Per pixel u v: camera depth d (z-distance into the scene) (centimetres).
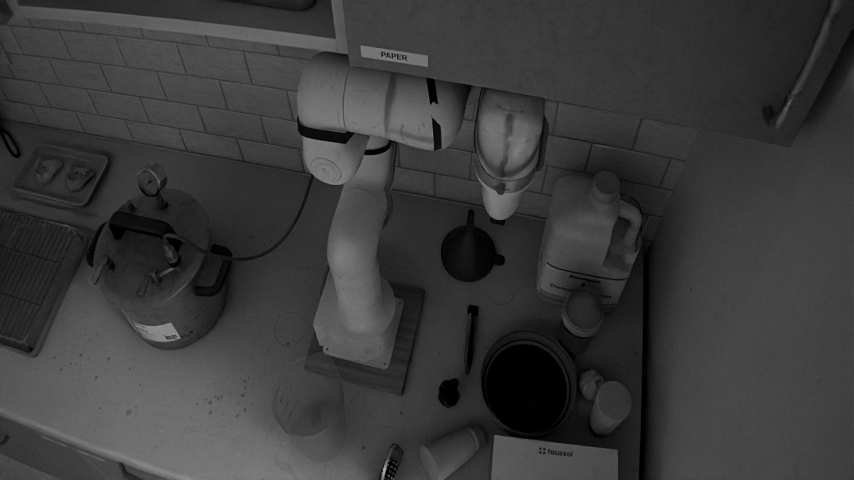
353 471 105.5
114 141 143.2
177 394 111.8
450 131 69.7
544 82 63.9
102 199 134.4
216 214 132.4
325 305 111.4
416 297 121.0
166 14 70.5
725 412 75.7
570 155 117.1
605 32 57.9
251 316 120.2
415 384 113.6
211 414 110.1
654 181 117.2
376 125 70.9
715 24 54.3
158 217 109.4
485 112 68.0
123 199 134.4
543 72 63.0
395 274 125.3
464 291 123.4
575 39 59.2
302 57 112.9
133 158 140.5
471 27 60.8
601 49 59.4
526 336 116.7
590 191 105.4
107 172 138.4
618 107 64.2
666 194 119.0
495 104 67.4
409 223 131.5
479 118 69.2
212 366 114.8
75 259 123.8
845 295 51.1
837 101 56.6
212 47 115.5
